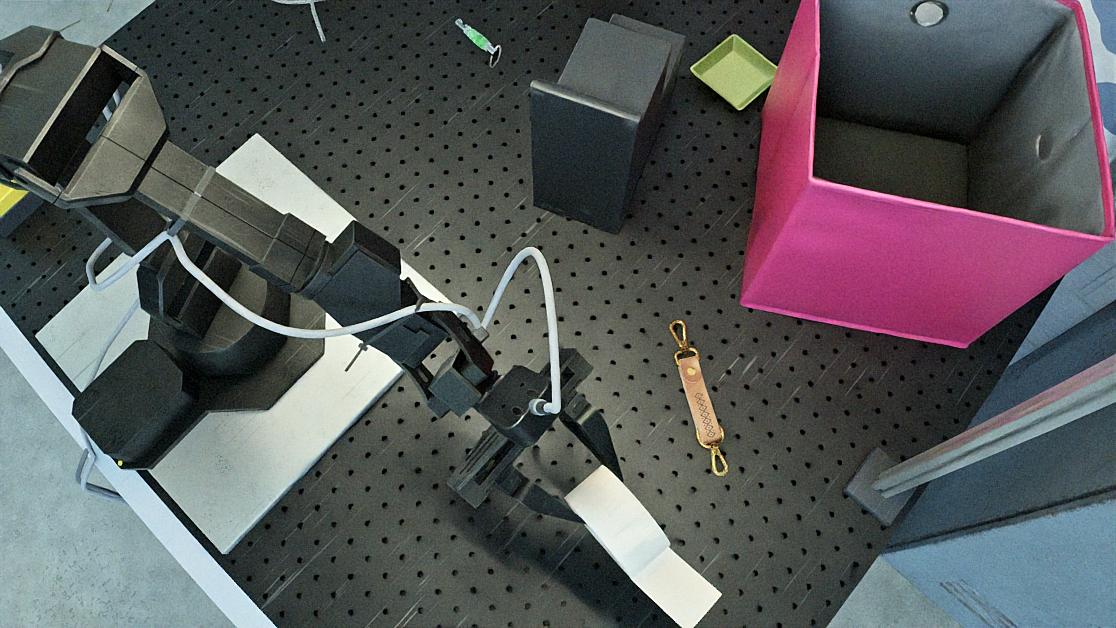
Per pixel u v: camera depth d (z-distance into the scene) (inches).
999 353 35.03
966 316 31.82
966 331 33.25
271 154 38.14
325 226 36.74
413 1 42.04
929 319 32.99
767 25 41.46
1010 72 32.88
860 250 28.76
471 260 36.66
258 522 32.53
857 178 37.66
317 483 33.11
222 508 32.23
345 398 33.88
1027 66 32.30
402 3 42.00
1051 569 39.93
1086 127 27.34
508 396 22.73
